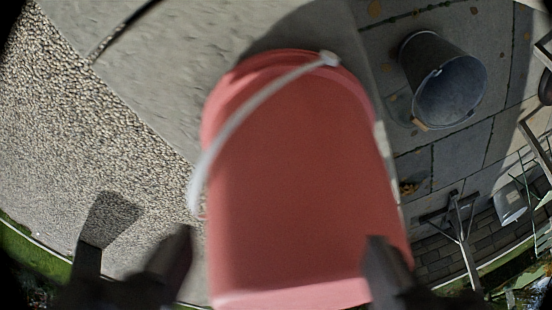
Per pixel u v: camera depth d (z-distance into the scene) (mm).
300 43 238
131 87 248
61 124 792
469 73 739
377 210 153
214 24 214
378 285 89
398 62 889
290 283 121
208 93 270
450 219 2060
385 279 84
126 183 1108
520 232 1881
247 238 144
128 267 2072
